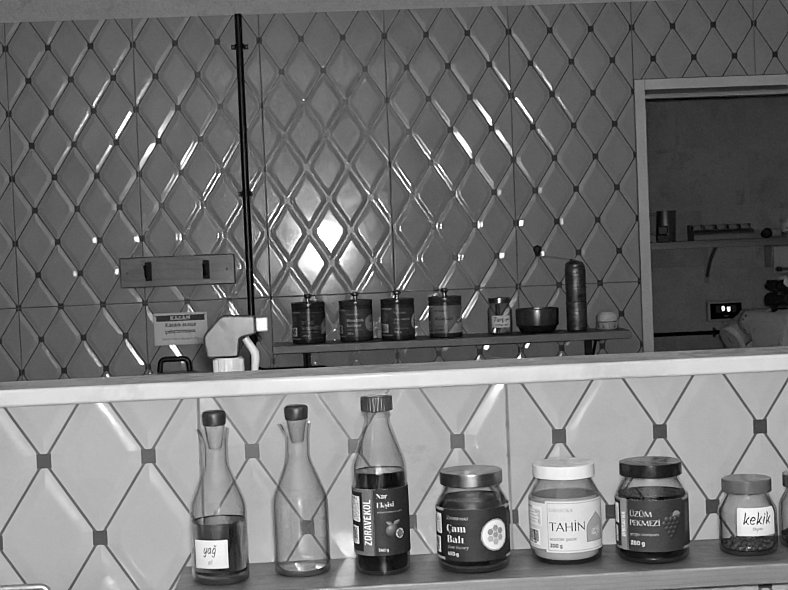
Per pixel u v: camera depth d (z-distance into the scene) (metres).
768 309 5.190
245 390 1.617
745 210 7.044
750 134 7.032
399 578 1.522
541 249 4.067
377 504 1.531
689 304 7.045
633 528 1.541
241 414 1.623
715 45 4.073
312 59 4.016
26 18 3.984
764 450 1.656
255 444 1.625
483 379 1.630
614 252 4.078
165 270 3.996
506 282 4.065
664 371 1.640
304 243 4.033
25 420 1.611
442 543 1.542
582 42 4.053
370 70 4.026
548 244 4.068
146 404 1.618
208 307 4.025
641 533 1.536
